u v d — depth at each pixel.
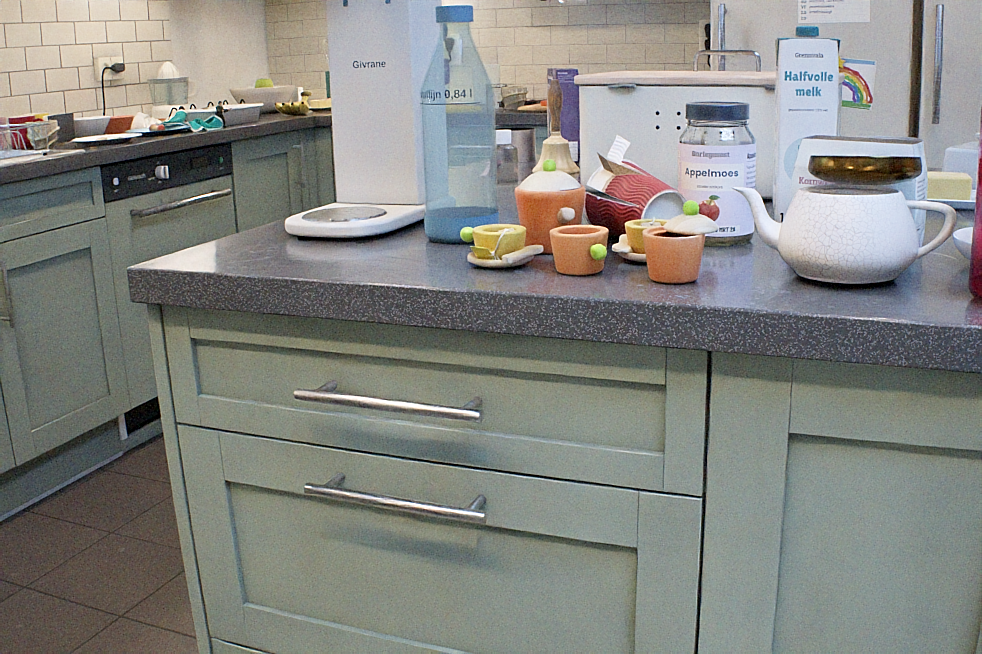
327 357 1.014
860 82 2.827
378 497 0.977
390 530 1.045
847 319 0.785
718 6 2.866
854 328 0.784
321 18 4.130
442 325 0.922
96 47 3.302
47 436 2.509
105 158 2.607
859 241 0.843
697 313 0.830
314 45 4.177
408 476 1.007
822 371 0.825
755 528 0.884
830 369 0.822
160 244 2.888
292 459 1.058
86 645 1.904
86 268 2.614
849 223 0.846
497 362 0.935
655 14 3.627
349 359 1.005
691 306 0.831
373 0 1.193
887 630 0.871
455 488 0.990
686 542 0.913
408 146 1.229
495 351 0.933
